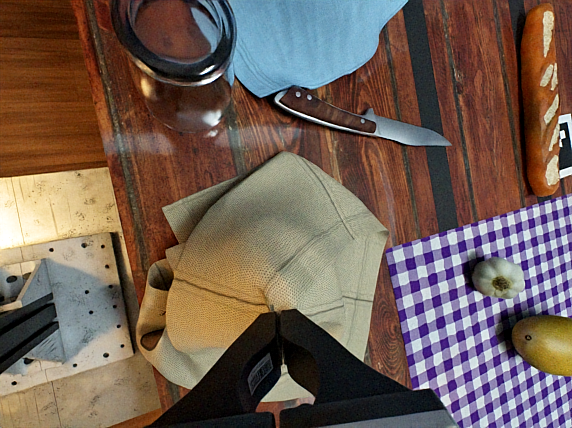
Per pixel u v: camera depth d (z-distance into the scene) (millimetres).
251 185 209
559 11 371
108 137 200
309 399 248
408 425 60
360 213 241
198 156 220
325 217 215
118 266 445
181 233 213
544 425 350
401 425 60
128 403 448
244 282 144
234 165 229
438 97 301
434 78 299
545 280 353
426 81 295
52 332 393
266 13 219
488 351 319
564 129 371
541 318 304
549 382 354
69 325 415
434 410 63
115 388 442
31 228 410
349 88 265
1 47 772
